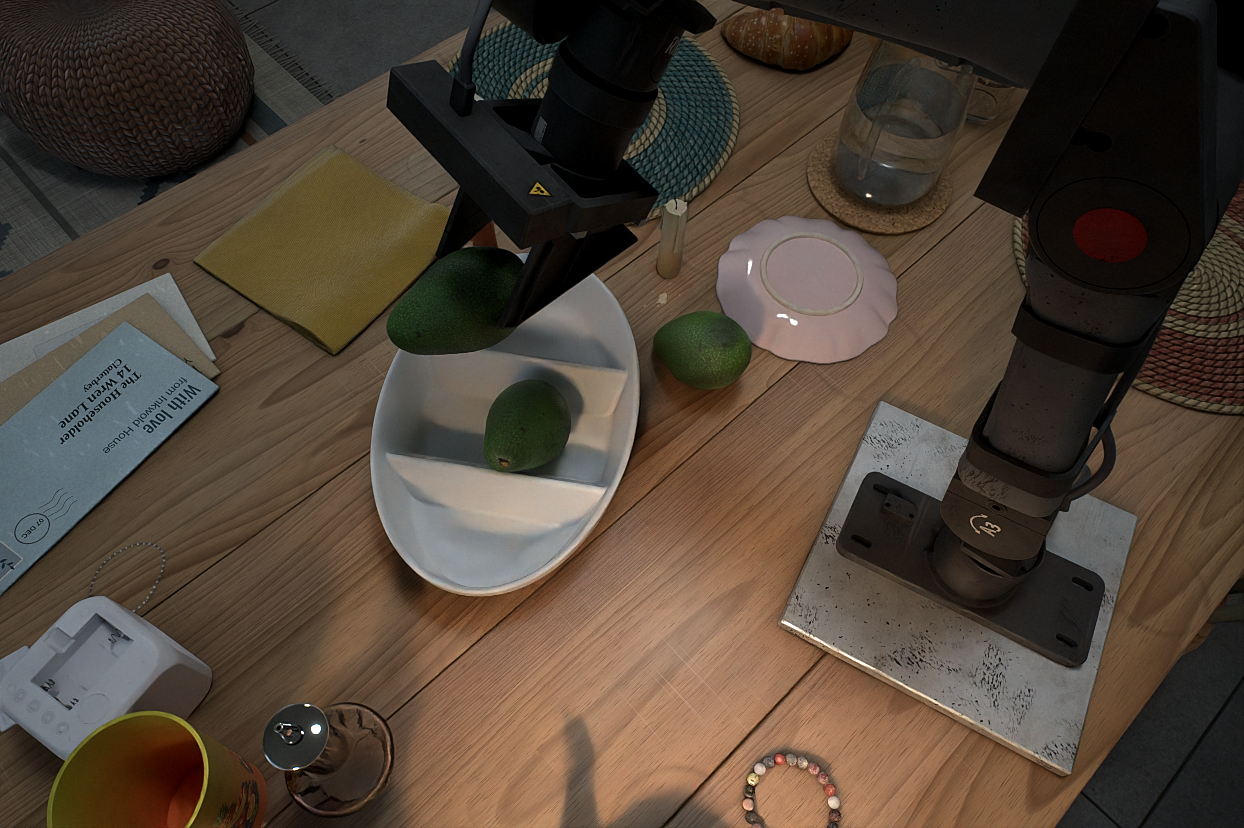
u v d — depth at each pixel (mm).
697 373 689
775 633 645
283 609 643
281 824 574
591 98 467
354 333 754
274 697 612
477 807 582
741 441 722
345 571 658
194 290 779
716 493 699
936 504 674
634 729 609
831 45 926
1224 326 787
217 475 693
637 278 801
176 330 749
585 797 587
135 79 1589
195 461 698
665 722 612
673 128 889
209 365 735
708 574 665
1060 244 353
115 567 654
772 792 592
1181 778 1313
